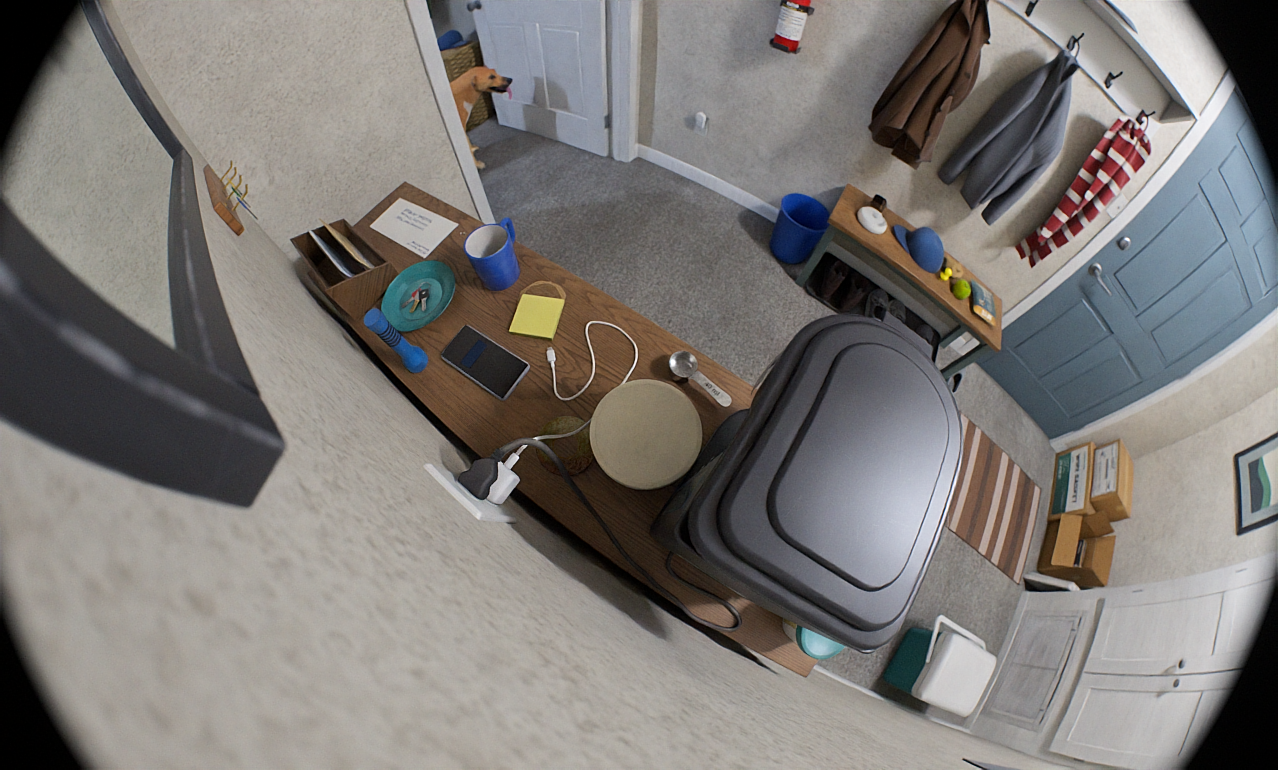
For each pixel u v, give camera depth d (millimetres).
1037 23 317
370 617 74
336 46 491
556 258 1705
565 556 404
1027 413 1445
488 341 610
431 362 604
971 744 419
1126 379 777
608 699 123
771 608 297
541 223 1791
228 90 330
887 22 719
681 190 1904
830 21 848
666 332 632
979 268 1202
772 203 1762
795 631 402
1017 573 1128
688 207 1853
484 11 1350
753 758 121
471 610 126
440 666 78
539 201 1855
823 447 229
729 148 1642
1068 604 753
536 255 690
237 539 52
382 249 704
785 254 1674
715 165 1782
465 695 73
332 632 57
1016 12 348
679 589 484
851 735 236
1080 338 941
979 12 431
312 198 723
